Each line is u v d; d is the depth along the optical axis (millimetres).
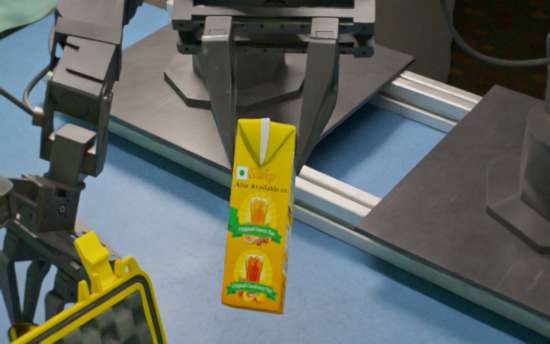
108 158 1303
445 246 1057
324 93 660
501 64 984
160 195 1232
